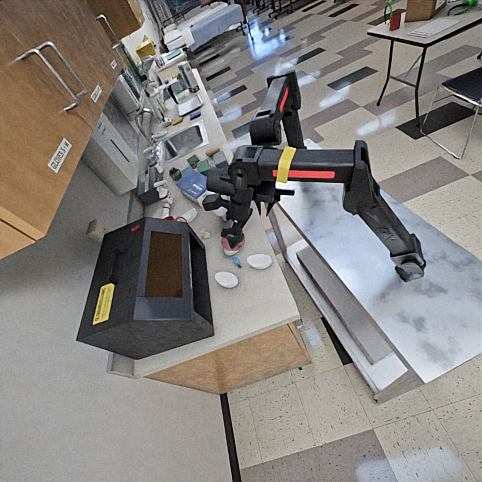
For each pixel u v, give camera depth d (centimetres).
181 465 87.2
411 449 108.6
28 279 61.2
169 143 189.2
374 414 120.1
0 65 37.2
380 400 110.3
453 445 104.8
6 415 46.3
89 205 96.2
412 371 56.8
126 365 79.0
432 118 227.8
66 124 47.9
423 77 270.7
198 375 100.8
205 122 180.9
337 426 122.3
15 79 39.1
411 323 60.9
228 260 94.8
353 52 369.3
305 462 118.4
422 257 58.6
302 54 435.4
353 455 114.1
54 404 55.4
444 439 106.8
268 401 139.2
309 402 132.3
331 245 82.0
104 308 65.9
